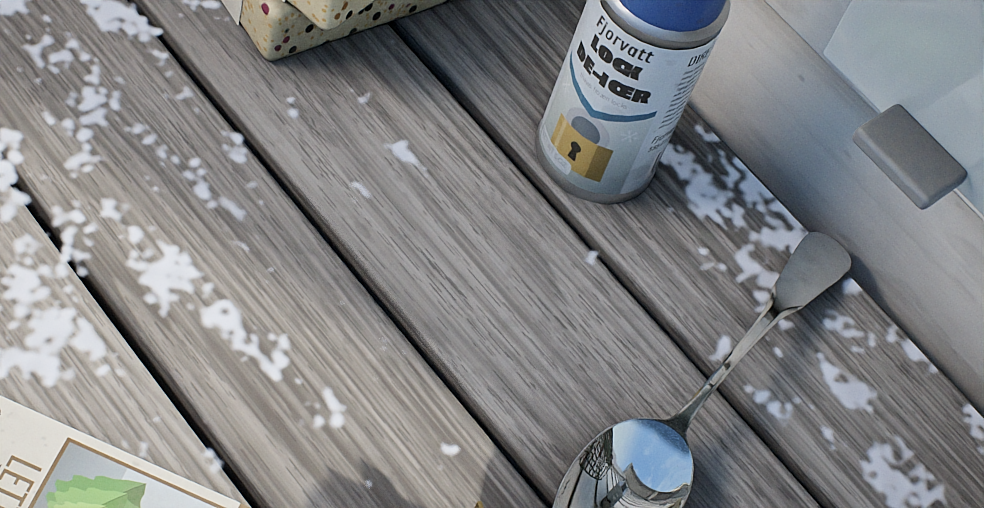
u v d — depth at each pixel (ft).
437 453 2.156
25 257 2.183
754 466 2.248
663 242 2.423
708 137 2.550
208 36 2.451
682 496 2.151
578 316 2.320
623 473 2.183
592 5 2.235
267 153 2.369
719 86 2.603
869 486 2.269
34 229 2.209
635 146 2.344
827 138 2.485
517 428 2.202
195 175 2.312
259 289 2.234
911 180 1.723
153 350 2.153
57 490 2.000
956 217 2.373
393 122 2.437
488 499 2.136
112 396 2.101
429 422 2.179
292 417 2.140
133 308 2.176
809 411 2.316
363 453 2.134
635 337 2.321
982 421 2.368
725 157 2.537
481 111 2.491
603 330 2.316
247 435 2.112
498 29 2.580
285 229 2.295
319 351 2.202
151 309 2.181
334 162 2.375
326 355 2.201
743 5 2.518
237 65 2.433
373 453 2.137
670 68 2.222
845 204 2.504
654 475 2.182
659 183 2.481
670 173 2.496
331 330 2.223
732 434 2.268
